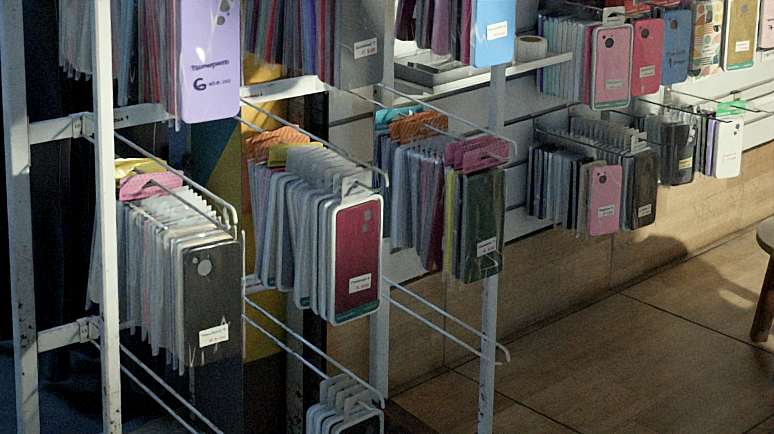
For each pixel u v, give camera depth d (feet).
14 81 6.532
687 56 9.952
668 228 11.354
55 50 8.221
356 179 6.332
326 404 6.670
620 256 10.917
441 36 6.733
